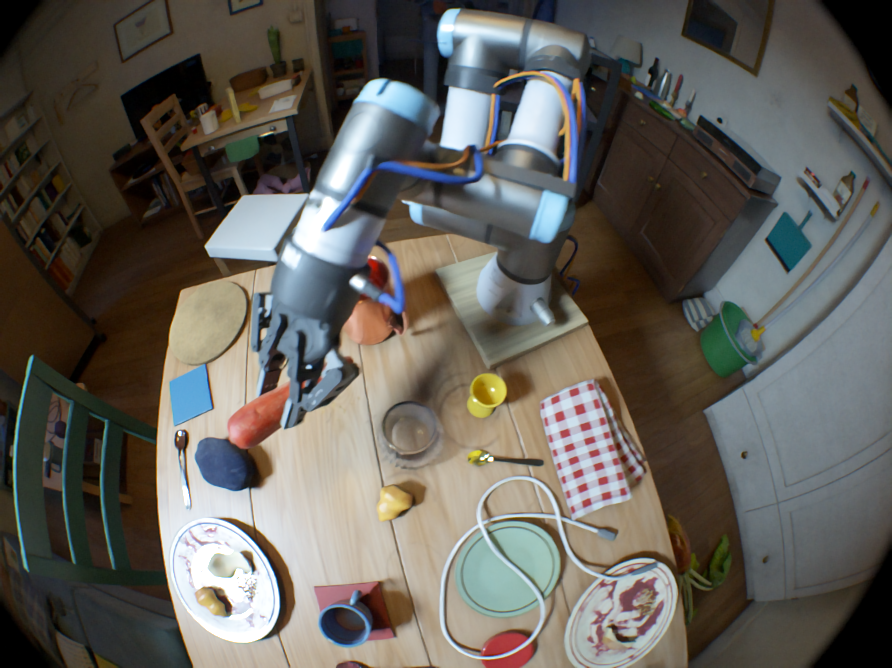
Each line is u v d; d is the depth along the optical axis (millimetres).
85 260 1679
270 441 425
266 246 1029
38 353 773
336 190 205
